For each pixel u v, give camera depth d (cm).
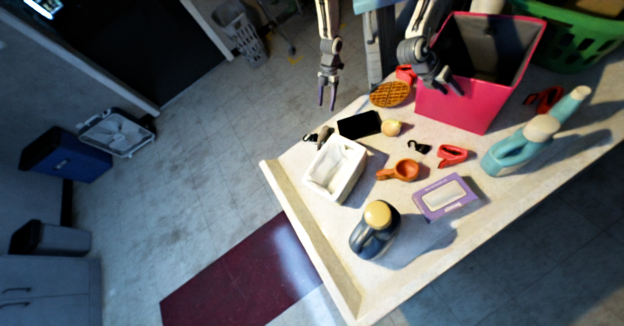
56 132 248.7
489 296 131.0
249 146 234.3
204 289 186.1
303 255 172.8
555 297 122.7
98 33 510.0
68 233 233.6
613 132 71.2
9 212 230.4
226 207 212.3
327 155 96.0
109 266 226.8
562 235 132.0
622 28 65.6
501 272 133.7
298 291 163.5
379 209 63.3
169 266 205.3
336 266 84.5
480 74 99.8
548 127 62.2
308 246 85.9
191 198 229.9
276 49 286.5
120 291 210.6
